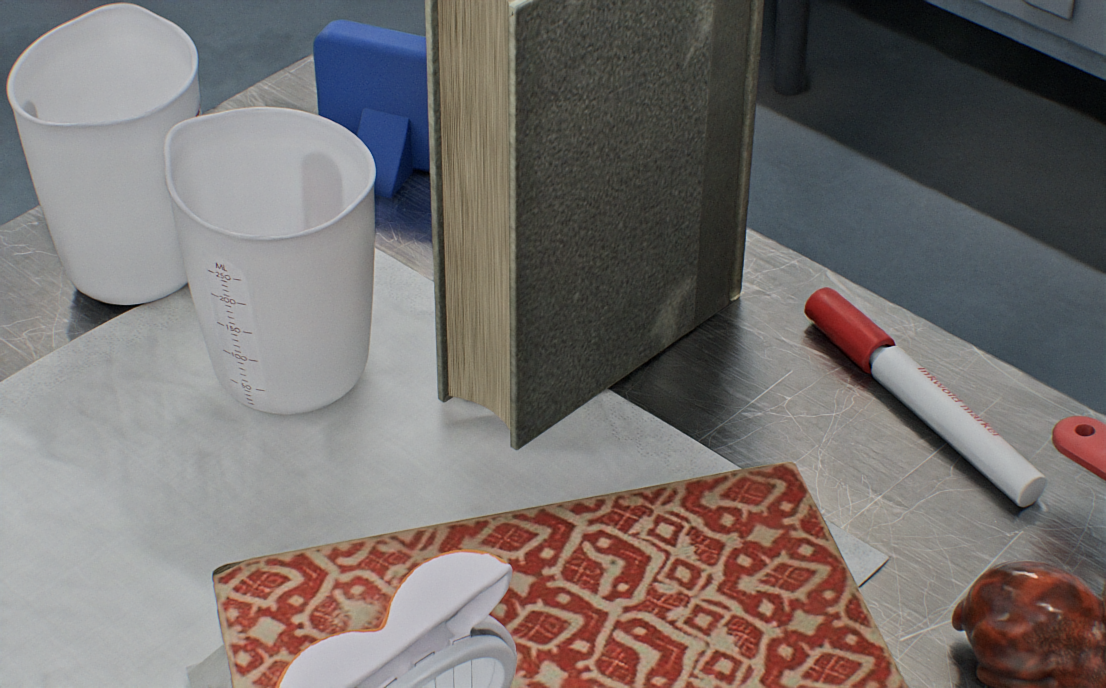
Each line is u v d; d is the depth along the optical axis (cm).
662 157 80.4
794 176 250.3
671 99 79.1
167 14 280.4
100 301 89.9
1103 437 77.7
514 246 75.8
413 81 93.7
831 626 71.0
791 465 77.2
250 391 82.3
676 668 69.7
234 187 83.3
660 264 83.8
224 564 73.6
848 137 256.6
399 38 93.8
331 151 82.3
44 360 86.8
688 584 72.6
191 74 84.5
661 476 81.2
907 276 235.5
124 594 76.5
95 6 282.5
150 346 87.4
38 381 85.8
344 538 78.6
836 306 86.6
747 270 91.2
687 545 74.1
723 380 85.7
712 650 70.2
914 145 255.2
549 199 76.1
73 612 75.8
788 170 251.3
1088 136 256.7
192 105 84.9
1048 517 79.4
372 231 80.3
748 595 72.2
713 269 87.0
